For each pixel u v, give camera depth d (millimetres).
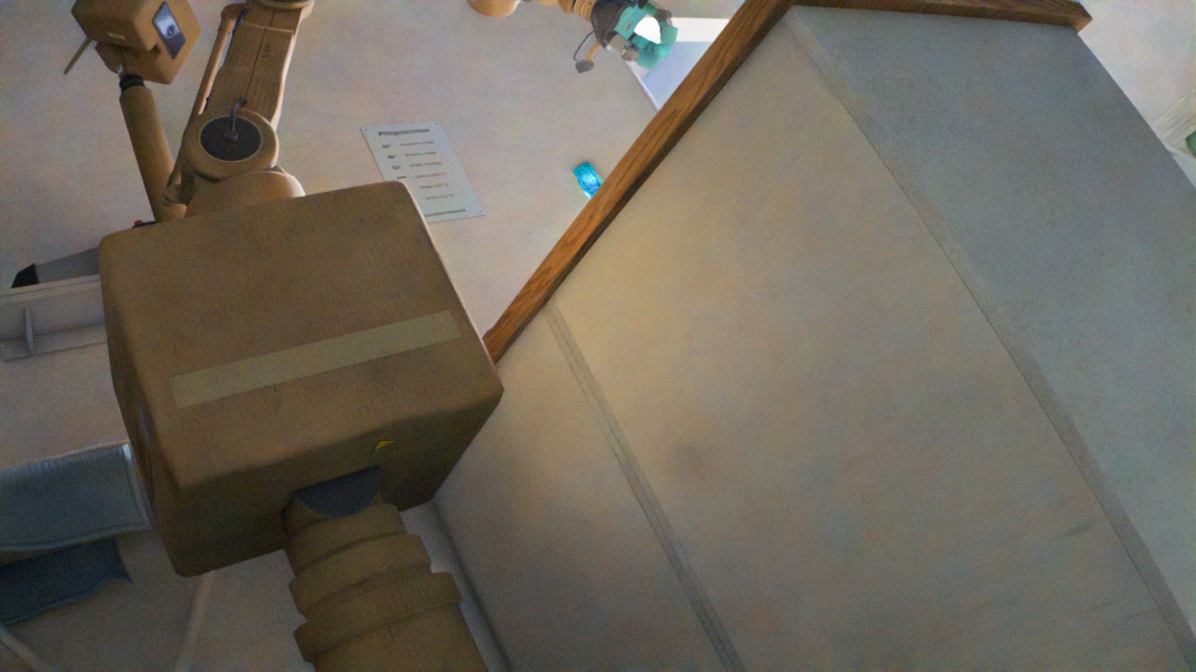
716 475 1181
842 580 1047
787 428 1072
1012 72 1098
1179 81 2522
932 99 972
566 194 2408
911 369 925
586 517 1426
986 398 863
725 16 3144
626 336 1268
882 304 938
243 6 1429
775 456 1095
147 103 1415
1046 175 1000
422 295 1008
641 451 1291
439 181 2255
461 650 960
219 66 2160
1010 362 836
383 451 985
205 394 878
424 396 955
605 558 1408
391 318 983
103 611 1489
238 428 874
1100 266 953
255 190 1125
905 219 896
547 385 1439
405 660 923
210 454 854
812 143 966
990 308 842
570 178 2443
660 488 1274
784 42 966
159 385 868
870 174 918
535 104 2531
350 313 970
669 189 1148
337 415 914
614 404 1318
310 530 984
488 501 1657
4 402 1584
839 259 969
